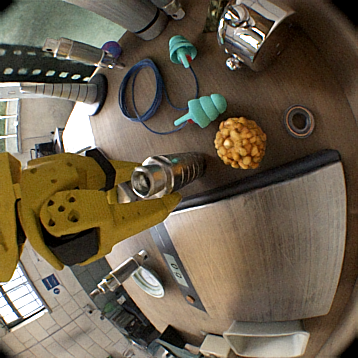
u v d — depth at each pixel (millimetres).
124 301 1681
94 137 261
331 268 61
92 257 70
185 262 148
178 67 139
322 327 77
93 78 215
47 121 1706
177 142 165
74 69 248
